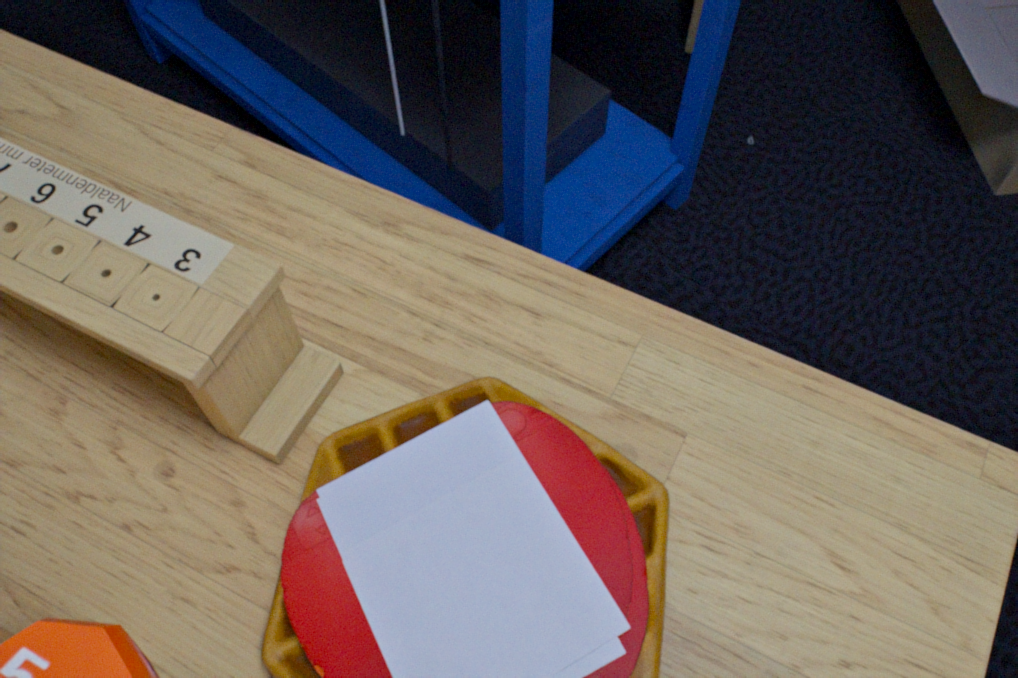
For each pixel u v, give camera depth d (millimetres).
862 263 1587
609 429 443
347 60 1492
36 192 416
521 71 939
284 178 524
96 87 561
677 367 460
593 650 365
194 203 515
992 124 1646
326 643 369
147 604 400
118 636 51
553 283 487
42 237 403
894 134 1742
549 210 1459
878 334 1513
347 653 367
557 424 417
